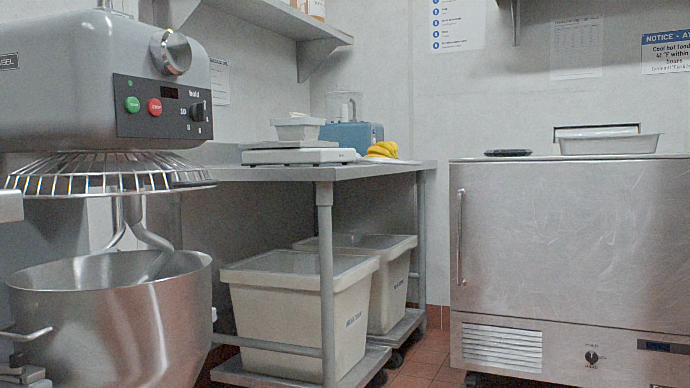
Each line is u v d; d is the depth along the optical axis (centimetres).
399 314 247.0
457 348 185.4
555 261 169.2
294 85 277.3
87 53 89.8
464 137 260.1
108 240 167.7
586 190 163.7
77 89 90.3
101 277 130.5
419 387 206.1
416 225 274.3
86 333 95.1
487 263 178.2
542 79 243.1
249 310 189.2
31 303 96.0
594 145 173.4
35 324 96.2
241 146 174.5
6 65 96.7
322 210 158.4
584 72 235.6
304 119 202.2
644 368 161.8
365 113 280.7
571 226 166.4
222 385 212.2
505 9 247.2
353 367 196.4
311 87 292.7
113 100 92.2
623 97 230.4
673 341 158.0
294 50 276.9
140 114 97.2
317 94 291.5
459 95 259.3
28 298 96.2
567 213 166.5
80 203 132.9
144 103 98.0
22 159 117.1
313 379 182.8
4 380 93.0
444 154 264.9
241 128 233.5
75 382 95.9
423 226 262.0
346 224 291.0
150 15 183.1
